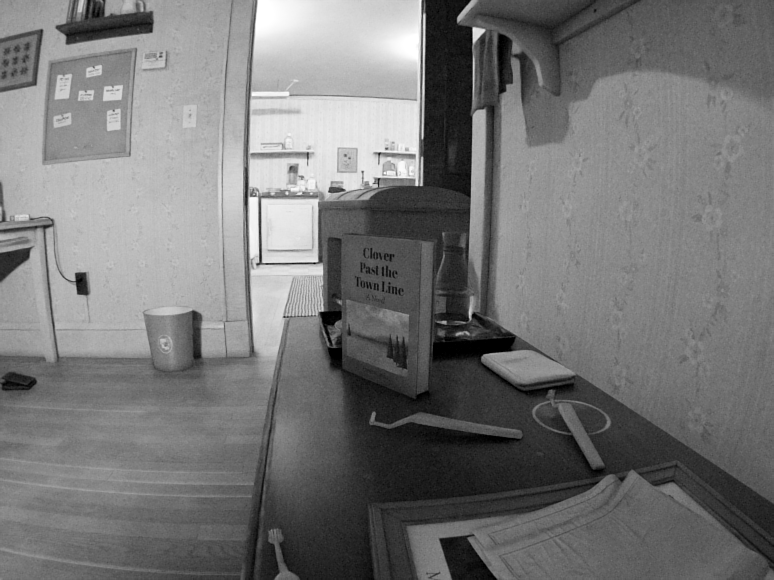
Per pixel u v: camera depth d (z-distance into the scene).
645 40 0.530
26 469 0.963
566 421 0.451
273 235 5.454
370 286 0.575
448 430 0.463
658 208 0.558
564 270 0.821
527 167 0.950
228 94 1.837
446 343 0.717
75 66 1.633
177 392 1.638
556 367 0.613
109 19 1.524
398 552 0.247
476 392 0.565
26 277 1.797
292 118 5.945
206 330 2.039
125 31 1.650
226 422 1.430
